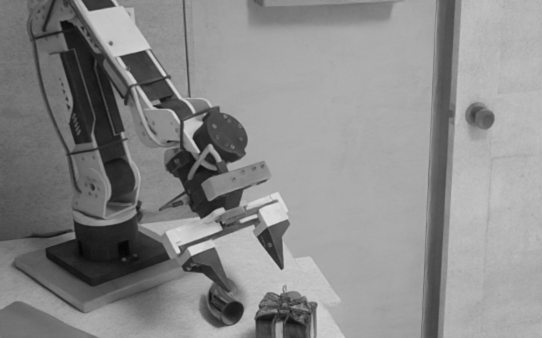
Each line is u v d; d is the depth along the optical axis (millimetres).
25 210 1583
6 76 1486
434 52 2383
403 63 2363
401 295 2645
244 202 1201
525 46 2304
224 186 1129
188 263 1146
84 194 1312
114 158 1305
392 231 2548
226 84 2199
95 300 1263
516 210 2493
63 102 1268
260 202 1241
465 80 2264
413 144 2467
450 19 2367
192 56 1599
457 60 2238
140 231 1479
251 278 1375
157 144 1189
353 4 2247
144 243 1402
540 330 2702
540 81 2366
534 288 2630
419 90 2411
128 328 1224
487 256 2518
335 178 2414
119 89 1197
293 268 1412
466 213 2421
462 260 2475
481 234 2469
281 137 2308
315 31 2236
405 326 2694
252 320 1257
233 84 2206
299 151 2343
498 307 2599
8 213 1573
